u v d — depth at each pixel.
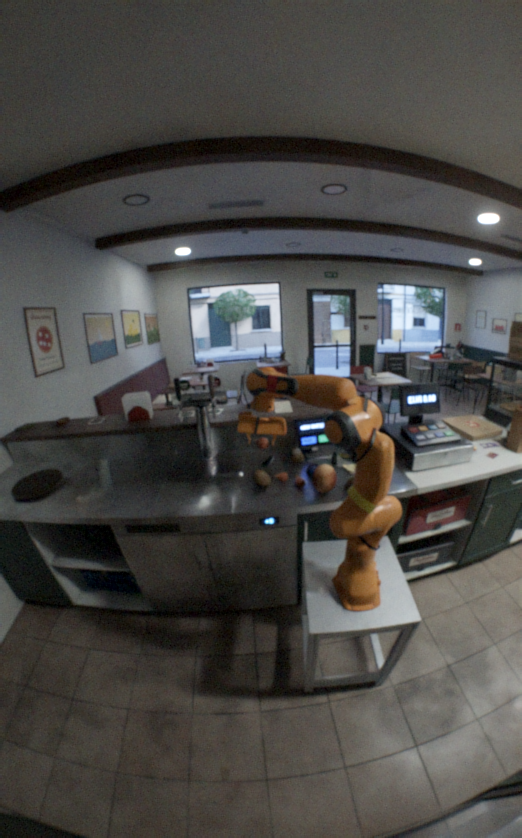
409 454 1.352
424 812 0.371
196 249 4.058
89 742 0.656
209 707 0.937
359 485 0.790
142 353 4.596
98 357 3.040
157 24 0.420
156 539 1.183
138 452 1.639
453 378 5.112
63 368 2.326
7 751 0.452
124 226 2.551
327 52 0.627
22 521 1.115
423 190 1.949
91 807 0.367
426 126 1.060
